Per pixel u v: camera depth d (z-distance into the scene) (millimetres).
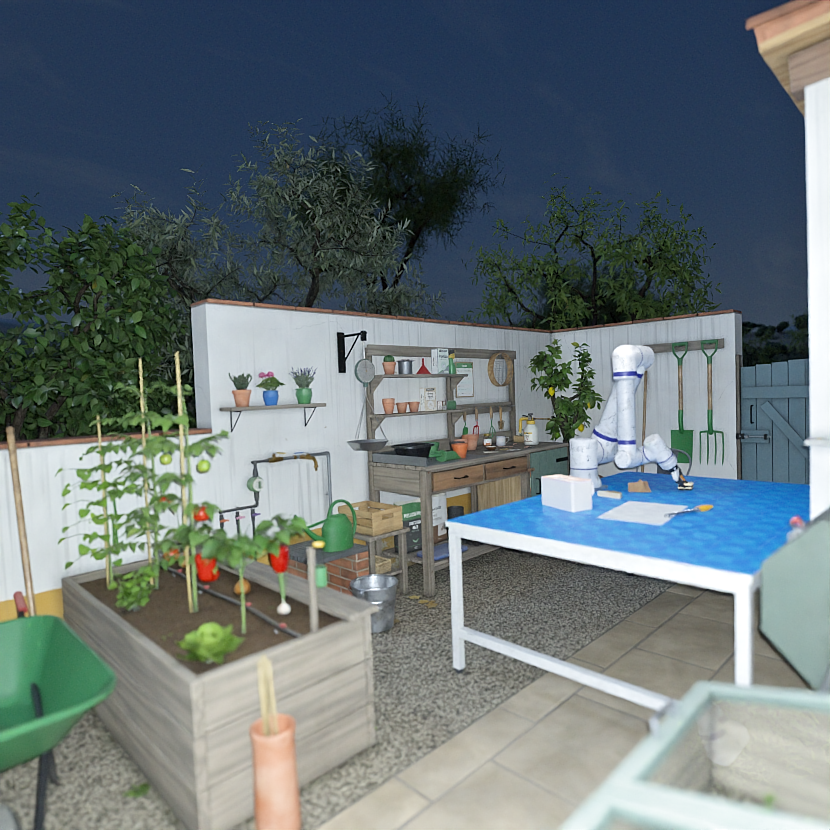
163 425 2022
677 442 4958
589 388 5417
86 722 2383
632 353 3111
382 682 2644
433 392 4385
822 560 1472
